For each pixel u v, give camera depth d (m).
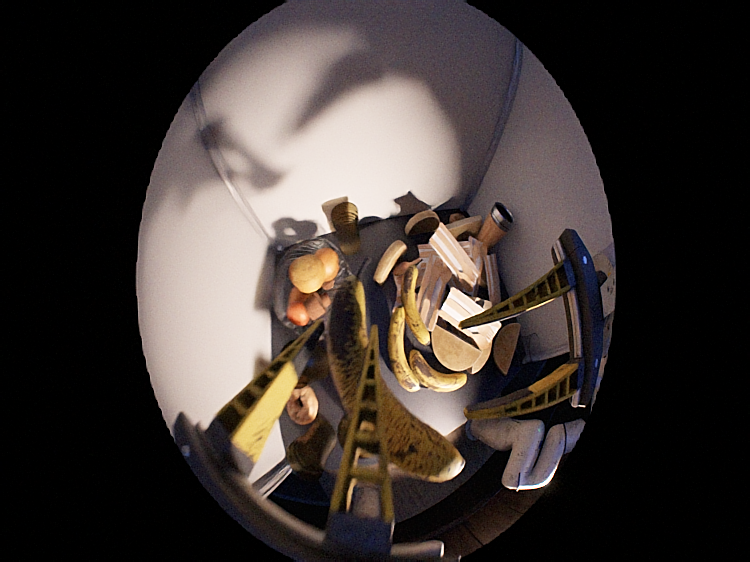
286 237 0.426
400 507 0.225
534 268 0.264
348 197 0.391
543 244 0.219
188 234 0.097
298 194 0.329
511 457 0.118
